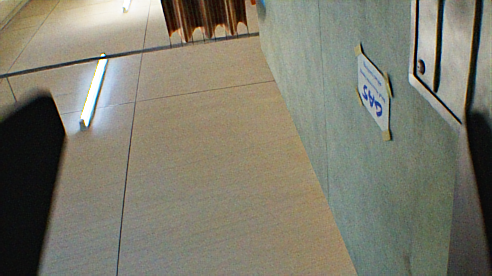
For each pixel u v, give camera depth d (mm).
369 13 765
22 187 88
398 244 837
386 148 816
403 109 704
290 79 1724
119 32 4767
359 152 994
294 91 1687
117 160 2834
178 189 2549
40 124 91
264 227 2249
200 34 4449
